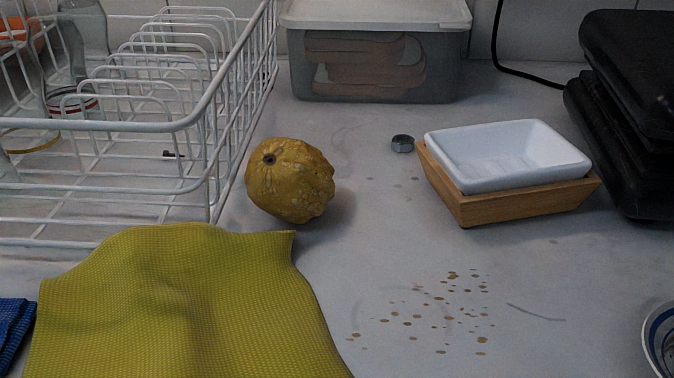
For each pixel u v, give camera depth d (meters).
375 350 0.371
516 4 0.749
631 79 0.457
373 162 0.565
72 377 0.352
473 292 0.415
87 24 0.809
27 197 0.475
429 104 0.674
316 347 0.362
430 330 0.385
